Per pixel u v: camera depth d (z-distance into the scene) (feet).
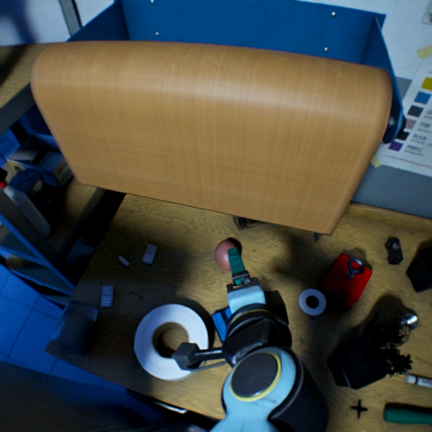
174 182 1.403
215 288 2.293
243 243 2.531
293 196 1.251
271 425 0.542
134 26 1.831
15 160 2.675
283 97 0.932
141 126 1.165
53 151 2.950
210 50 1.001
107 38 1.679
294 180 1.174
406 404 1.694
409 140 1.943
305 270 2.357
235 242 2.539
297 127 0.974
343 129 0.928
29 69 1.708
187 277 2.356
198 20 1.704
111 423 1.597
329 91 0.895
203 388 1.853
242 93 0.959
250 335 0.832
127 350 2.013
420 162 2.054
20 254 2.277
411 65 1.542
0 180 1.748
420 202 2.375
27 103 1.623
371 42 1.412
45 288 3.819
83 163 1.483
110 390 2.960
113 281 2.346
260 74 0.938
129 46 1.063
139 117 1.128
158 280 2.346
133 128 1.185
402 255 2.280
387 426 1.626
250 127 1.028
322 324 2.085
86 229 3.056
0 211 1.588
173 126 1.121
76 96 1.124
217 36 1.762
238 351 0.798
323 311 2.144
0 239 2.306
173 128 1.129
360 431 1.627
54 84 1.116
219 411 1.761
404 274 2.284
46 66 1.104
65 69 1.085
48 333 4.800
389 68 1.087
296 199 1.261
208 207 1.491
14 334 4.765
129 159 1.355
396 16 1.361
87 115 1.190
